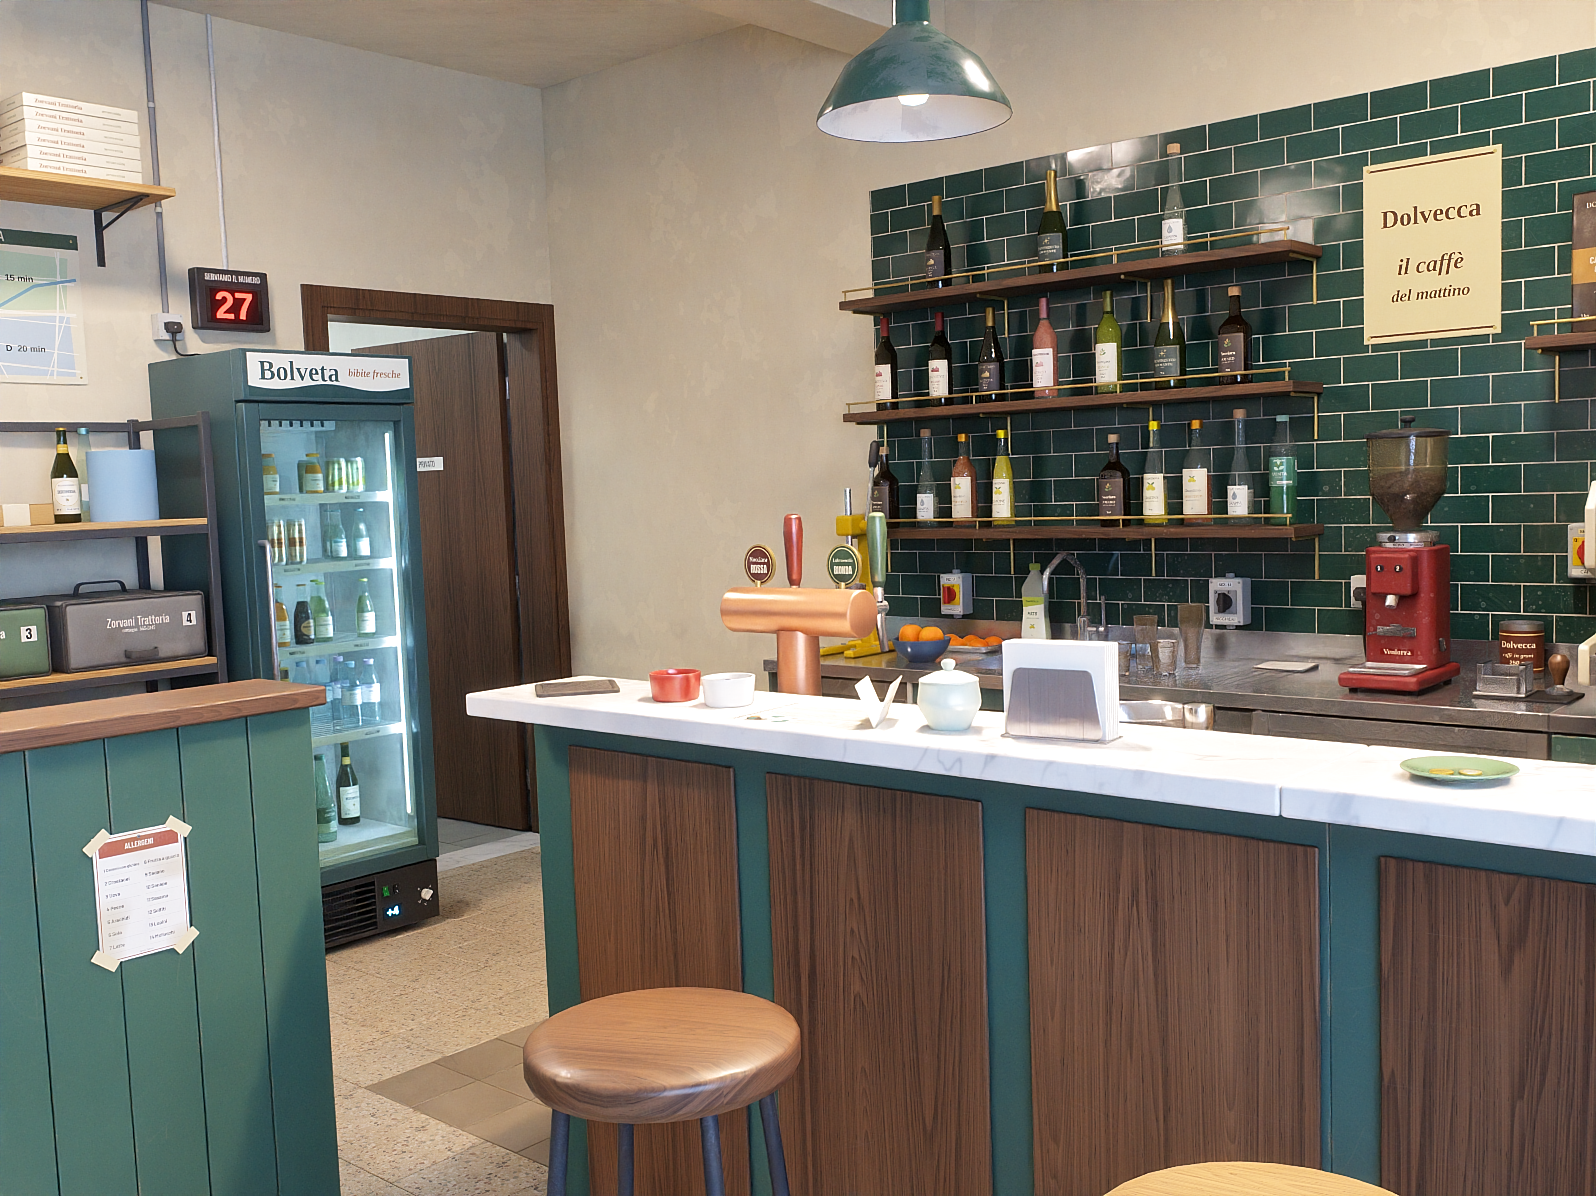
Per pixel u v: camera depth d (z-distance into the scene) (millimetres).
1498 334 3702
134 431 4733
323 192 5275
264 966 2641
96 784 2409
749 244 5327
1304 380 4034
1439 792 1539
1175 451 4300
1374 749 1781
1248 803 1636
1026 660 1938
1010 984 2035
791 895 2280
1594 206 3406
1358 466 3958
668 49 5507
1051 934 1975
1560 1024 1566
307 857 2698
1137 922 1888
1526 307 3654
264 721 2628
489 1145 3303
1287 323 4051
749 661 5503
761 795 2315
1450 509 3813
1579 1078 1558
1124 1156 1930
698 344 5536
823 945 2245
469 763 6511
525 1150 3272
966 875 2058
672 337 5623
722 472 5511
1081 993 1952
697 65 5418
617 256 5783
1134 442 4384
